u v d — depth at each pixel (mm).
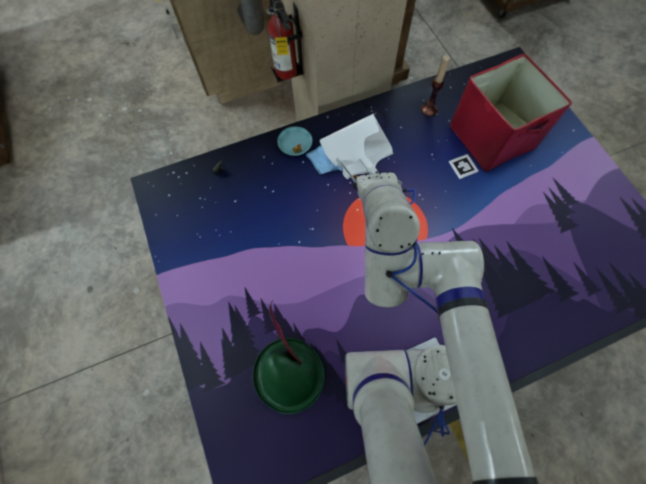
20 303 2241
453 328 780
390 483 732
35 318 2209
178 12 2119
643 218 1603
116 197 2500
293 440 1295
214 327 1434
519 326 1437
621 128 2710
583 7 3158
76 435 1987
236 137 2675
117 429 1998
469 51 2976
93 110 2760
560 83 2860
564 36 3037
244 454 1279
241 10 2204
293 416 1322
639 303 1470
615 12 3137
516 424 676
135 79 2867
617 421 2016
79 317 2212
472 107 1569
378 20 1639
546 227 1587
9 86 2840
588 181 1668
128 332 2181
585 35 3041
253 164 1696
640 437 1988
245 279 1502
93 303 2242
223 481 1251
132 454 1956
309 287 1491
